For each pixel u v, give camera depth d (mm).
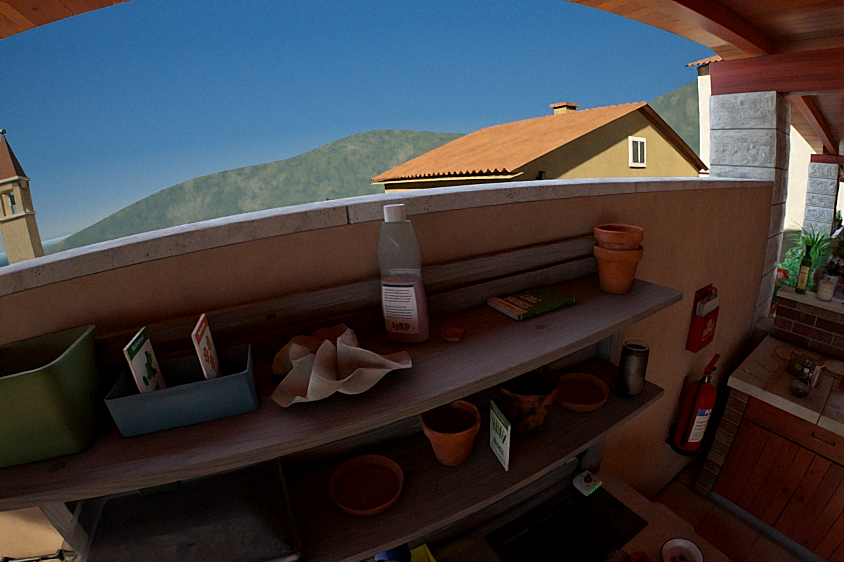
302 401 423
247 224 530
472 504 541
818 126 2385
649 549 744
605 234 680
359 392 430
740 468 1415
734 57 1788
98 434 352
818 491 1016
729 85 1680
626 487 973
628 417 702
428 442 705
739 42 1273
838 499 923
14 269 394
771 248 1702
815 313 1421
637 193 931
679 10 987
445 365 510
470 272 687
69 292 419
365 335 630
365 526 510
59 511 391
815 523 1005
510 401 662
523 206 756
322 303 576
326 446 651
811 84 1233
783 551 1125
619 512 884
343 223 599
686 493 1695
